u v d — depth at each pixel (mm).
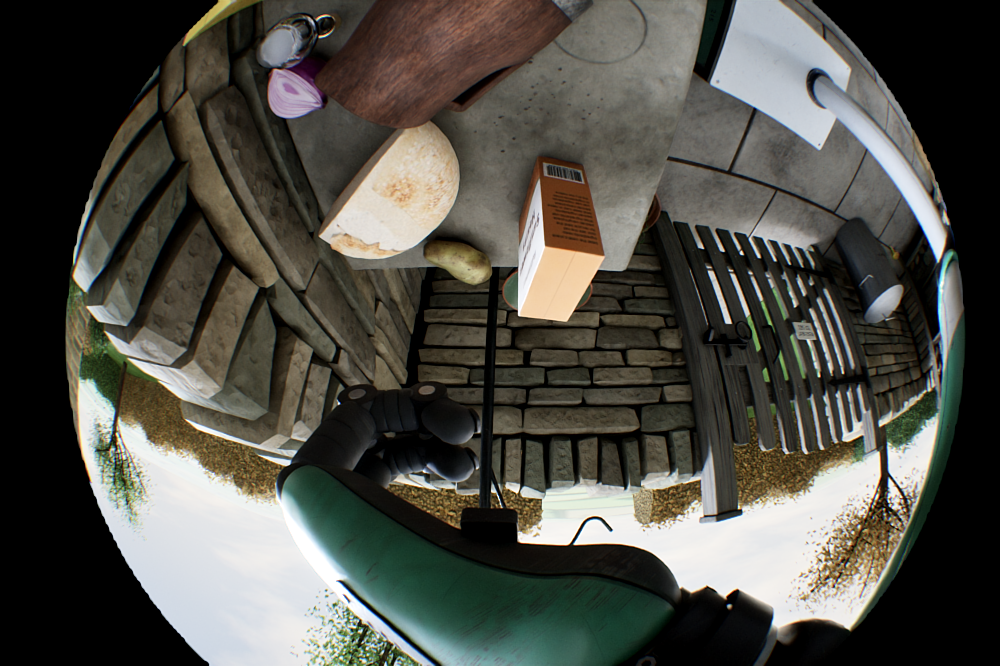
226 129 193
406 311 968
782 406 890
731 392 922
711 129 930
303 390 448
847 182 885
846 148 722
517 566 58
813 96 436
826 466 4383
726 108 831
